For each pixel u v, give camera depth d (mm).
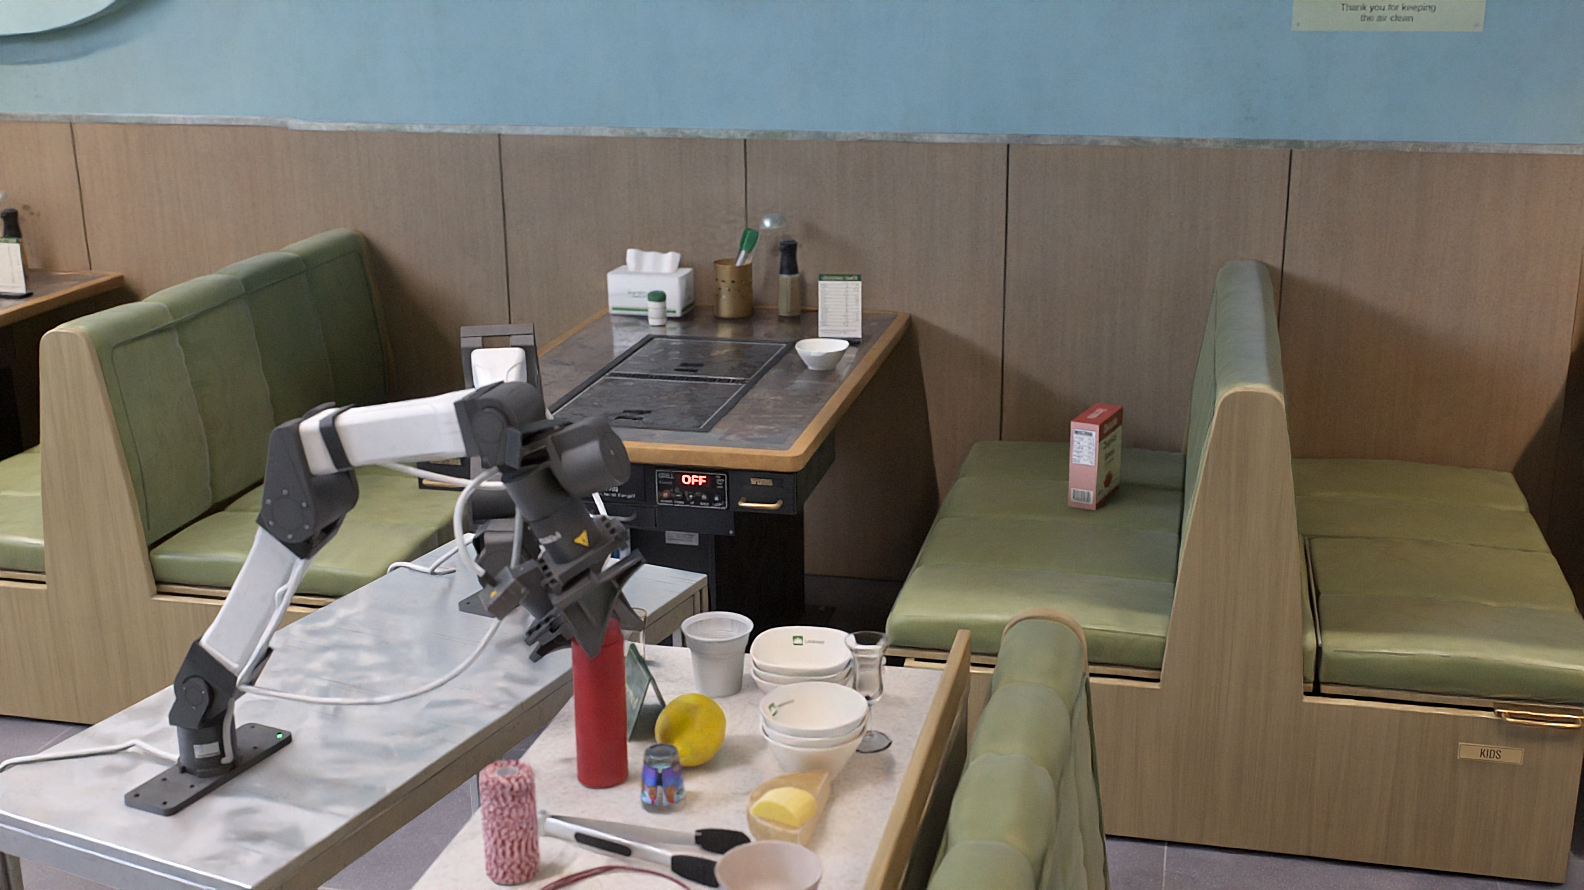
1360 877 3189
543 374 3813
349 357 4536
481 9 4445
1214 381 3233
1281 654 3134
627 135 4430
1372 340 4148
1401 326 4122
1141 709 3229
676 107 4401
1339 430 4229
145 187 4894
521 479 1682
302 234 4732
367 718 2060
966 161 4249
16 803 1870
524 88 4481
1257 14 4011
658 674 2080
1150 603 3347
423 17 4488
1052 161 4200
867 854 1676
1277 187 4095
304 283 4359
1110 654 3239
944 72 4218
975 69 4198
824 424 3419
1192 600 3143
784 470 3228
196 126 4800
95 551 3682
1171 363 4277
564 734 1930
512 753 3698
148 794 1865
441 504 3962
